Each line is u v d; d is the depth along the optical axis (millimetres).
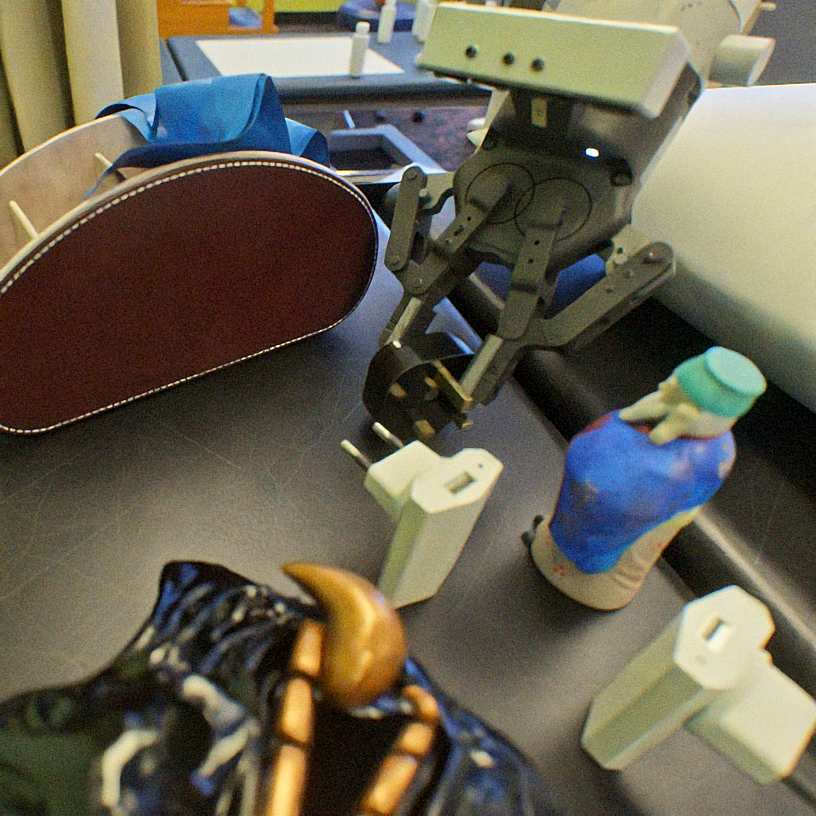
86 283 277
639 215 369
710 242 334
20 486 292
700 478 203
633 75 203
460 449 318
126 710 128
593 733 206
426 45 254
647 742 192
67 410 316
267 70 1984
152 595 251
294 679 149
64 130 1112
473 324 444
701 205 345
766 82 2756
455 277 320
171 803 119
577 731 216
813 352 288
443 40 248
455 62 246
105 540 270
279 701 148
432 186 325
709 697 170
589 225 269
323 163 398
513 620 247
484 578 261
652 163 266
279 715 143
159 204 272
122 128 321
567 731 216
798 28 2762
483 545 274
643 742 192
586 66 213
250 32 3871
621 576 240
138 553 266
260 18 4112
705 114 389
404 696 155
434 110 3154
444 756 140
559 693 226
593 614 250
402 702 154
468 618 247
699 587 284
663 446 207
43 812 119
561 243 275
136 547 268
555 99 228
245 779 128
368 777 203
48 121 1019
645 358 381
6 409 295
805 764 212
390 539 275
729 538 283
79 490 291
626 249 264
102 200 258
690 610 182
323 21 4714
